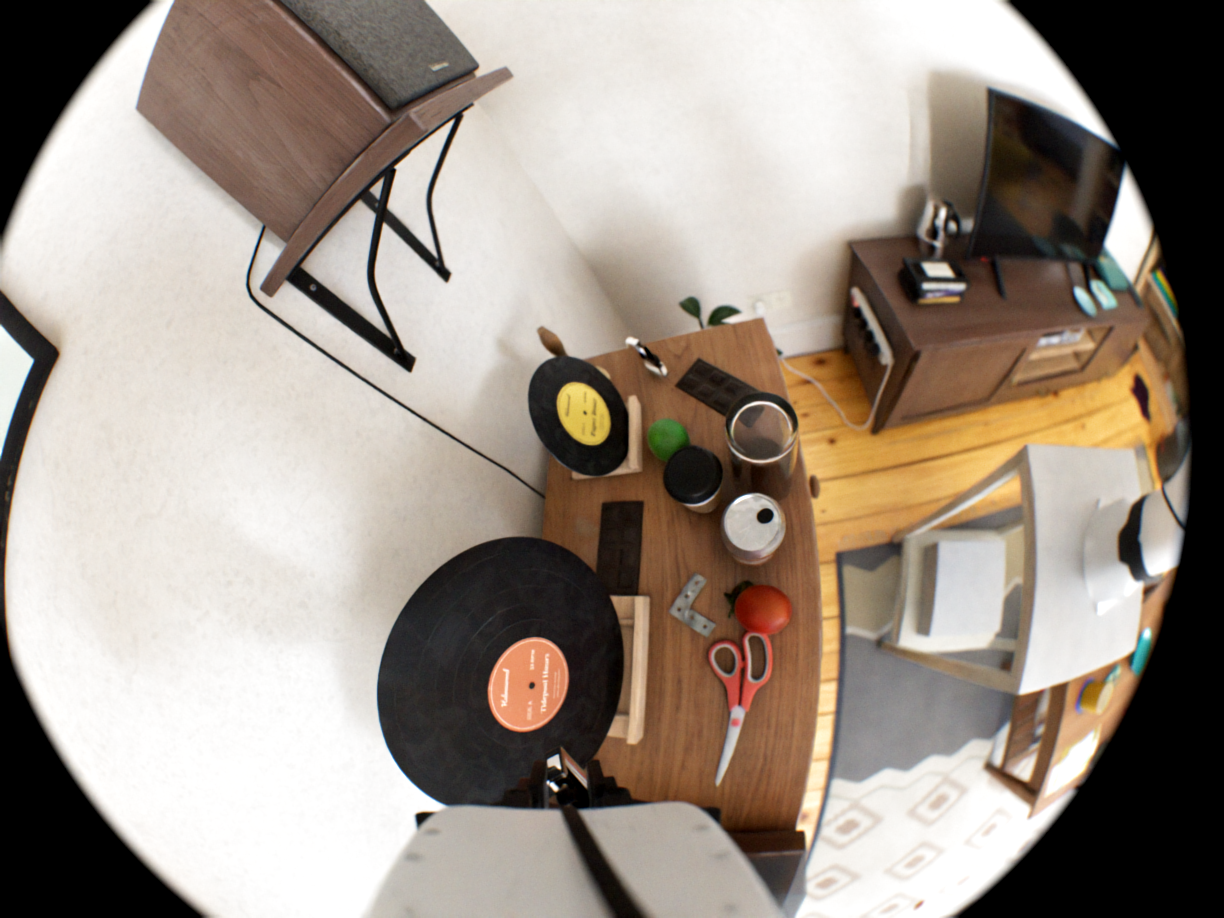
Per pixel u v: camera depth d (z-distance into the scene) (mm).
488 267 556
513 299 616
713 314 853
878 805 401
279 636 192
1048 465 196
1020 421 642
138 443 114
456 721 218
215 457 177
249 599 179
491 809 77
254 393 215
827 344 1196
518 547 325
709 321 861
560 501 548
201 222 146
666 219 857
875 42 224
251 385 212
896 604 682
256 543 198
